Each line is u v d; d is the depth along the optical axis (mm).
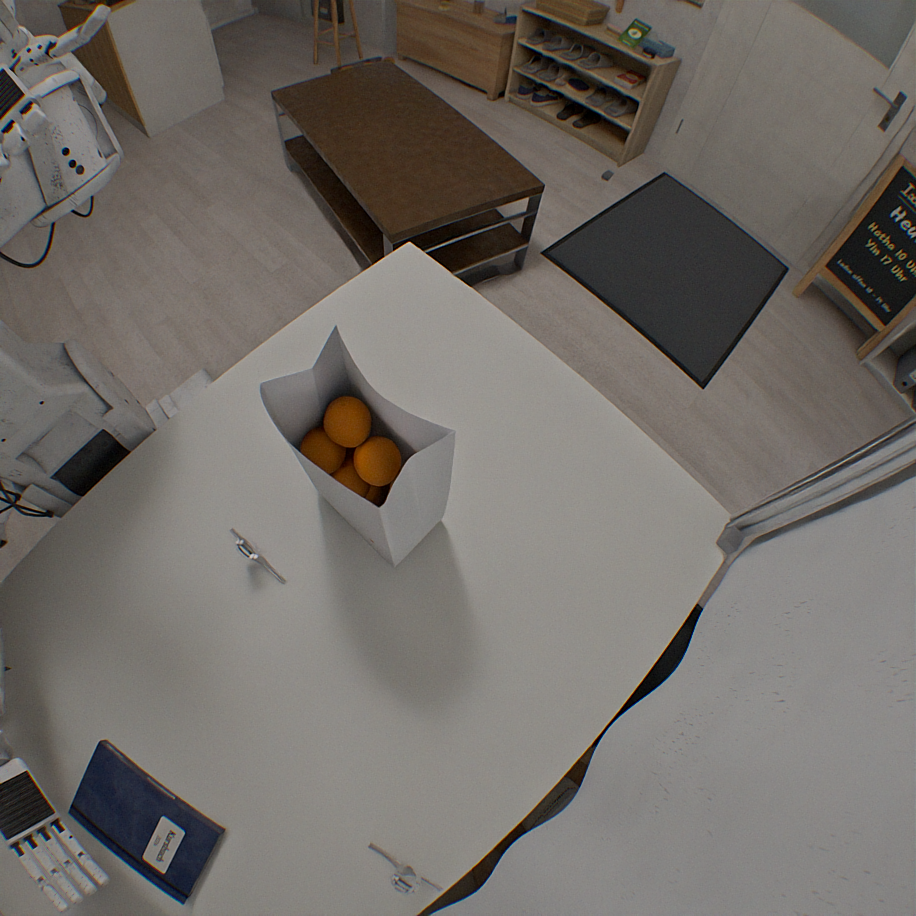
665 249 2008
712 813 275
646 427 1634
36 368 464
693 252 2022
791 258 2069
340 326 738
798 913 137
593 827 407
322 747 508
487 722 533
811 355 1851
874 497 386
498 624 580
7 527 1332
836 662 303
